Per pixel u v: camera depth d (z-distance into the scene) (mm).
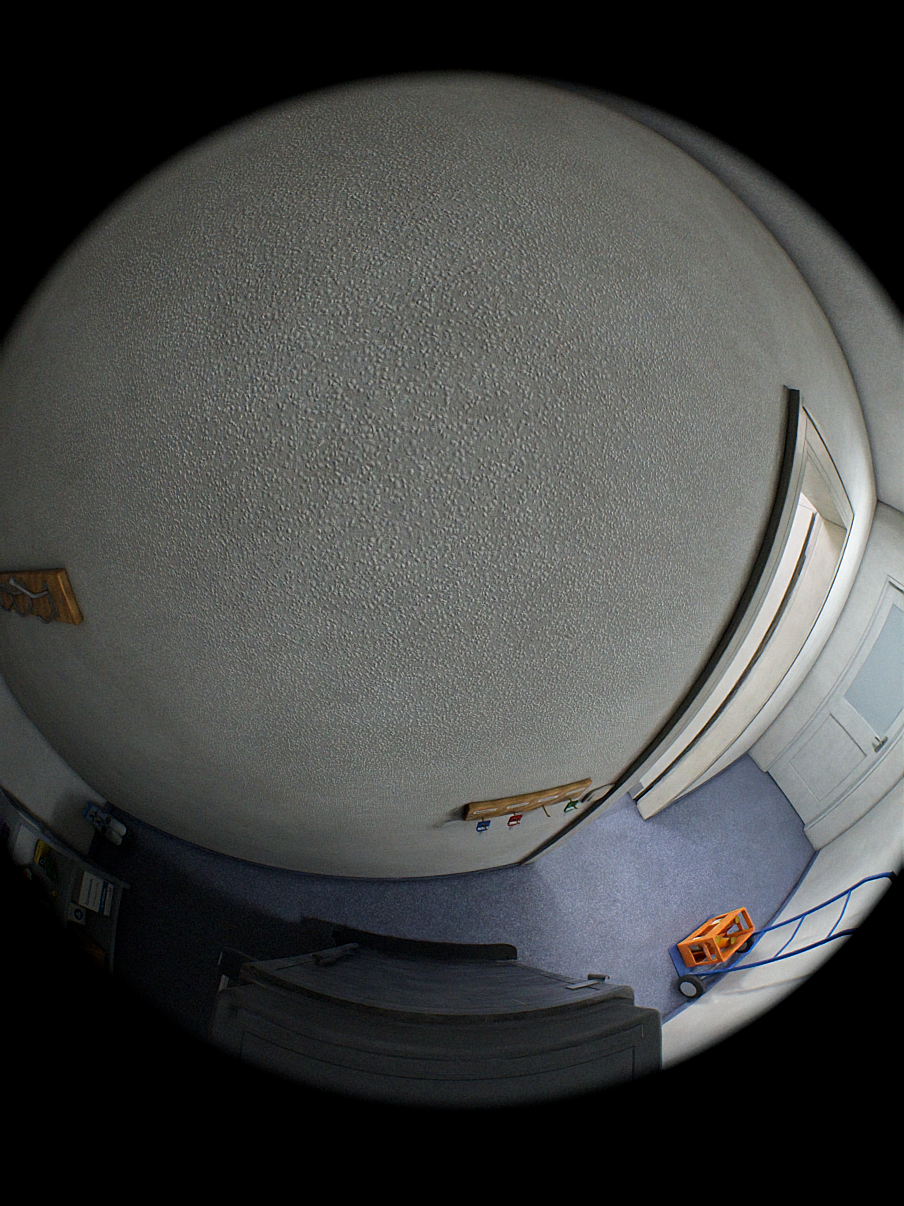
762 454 239
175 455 155
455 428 197
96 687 233
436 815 514
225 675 265
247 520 199
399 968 321
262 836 558
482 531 240
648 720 473
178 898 415
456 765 408
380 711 322
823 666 1013
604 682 370
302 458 187
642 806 1336
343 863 739
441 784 436
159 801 458
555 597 284
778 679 704
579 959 544
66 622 158
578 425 207
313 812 458
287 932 558
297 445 182
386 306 142
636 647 349
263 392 155
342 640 267
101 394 90
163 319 86
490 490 224
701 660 417
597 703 393
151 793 430
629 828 1247
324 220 84
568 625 305
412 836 583
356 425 184
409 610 264
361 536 225
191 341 111
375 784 410
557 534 252
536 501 234
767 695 745
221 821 503
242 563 214
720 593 341
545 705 367
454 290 142
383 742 353
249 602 232
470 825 584
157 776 374
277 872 846
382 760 374
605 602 300
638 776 622
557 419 203
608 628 320
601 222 100
